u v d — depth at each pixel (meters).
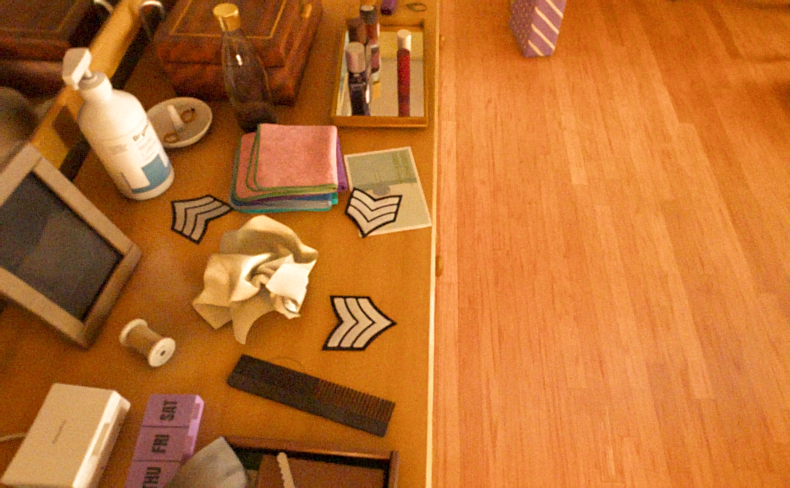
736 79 2.173
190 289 0.613
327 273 0.629
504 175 1.843
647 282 1.599
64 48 0.630
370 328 0.586
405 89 0.781
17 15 0.561
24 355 0.564
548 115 2.023
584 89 2.115
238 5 0.772
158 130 0.757
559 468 1.290
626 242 1.684
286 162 0.691
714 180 1.843
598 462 1.299
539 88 2.114
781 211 1.768
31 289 0.503
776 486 1.269
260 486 0.470
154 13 0.975
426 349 0.574
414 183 0.712
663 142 1.948
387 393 0.546
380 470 0.480
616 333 1.500
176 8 0.767
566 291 1.577
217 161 0.730
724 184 1.833
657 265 1.635
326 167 0.680
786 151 1.934
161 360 0.553
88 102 0.584
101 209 0.679
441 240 1.678
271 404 0.538
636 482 1.273
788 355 1.467
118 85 0.871
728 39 2.338
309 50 0.864
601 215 1.746
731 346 1.481
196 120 0.771
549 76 2.158
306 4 0.811
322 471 0.478
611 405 1.381
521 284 1.588
